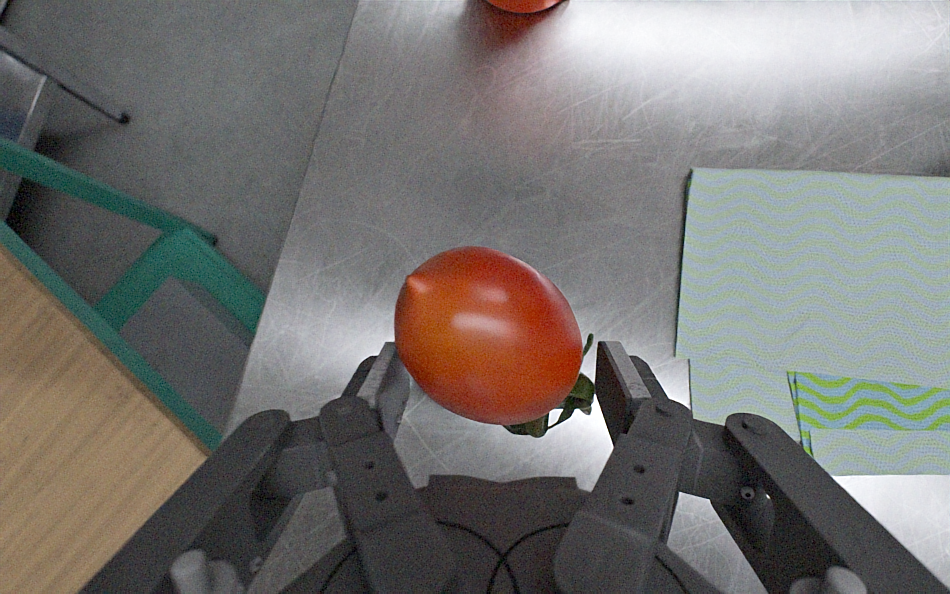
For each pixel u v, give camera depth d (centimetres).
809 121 27.4
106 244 126.0
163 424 41.7
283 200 124.9
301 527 25.8
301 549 25.6
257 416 11.3
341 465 9.1
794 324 25.0
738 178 26.4
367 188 28.4
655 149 27.7
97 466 41.5
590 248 27.1
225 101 130.1
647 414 11.2
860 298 25.0
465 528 8.3
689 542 24.5
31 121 107.1
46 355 43.3
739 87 28.0
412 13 30.0
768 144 27.4
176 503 8.9
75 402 42.5
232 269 108.3
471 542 8.0
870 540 7.7
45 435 42.2
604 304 26.6
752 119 27.6
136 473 41.2
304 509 25.9
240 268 122.8
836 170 26.9
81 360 43.0
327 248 28.0
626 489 8.3
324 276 27.8
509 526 8.3
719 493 10.9
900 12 28.1
